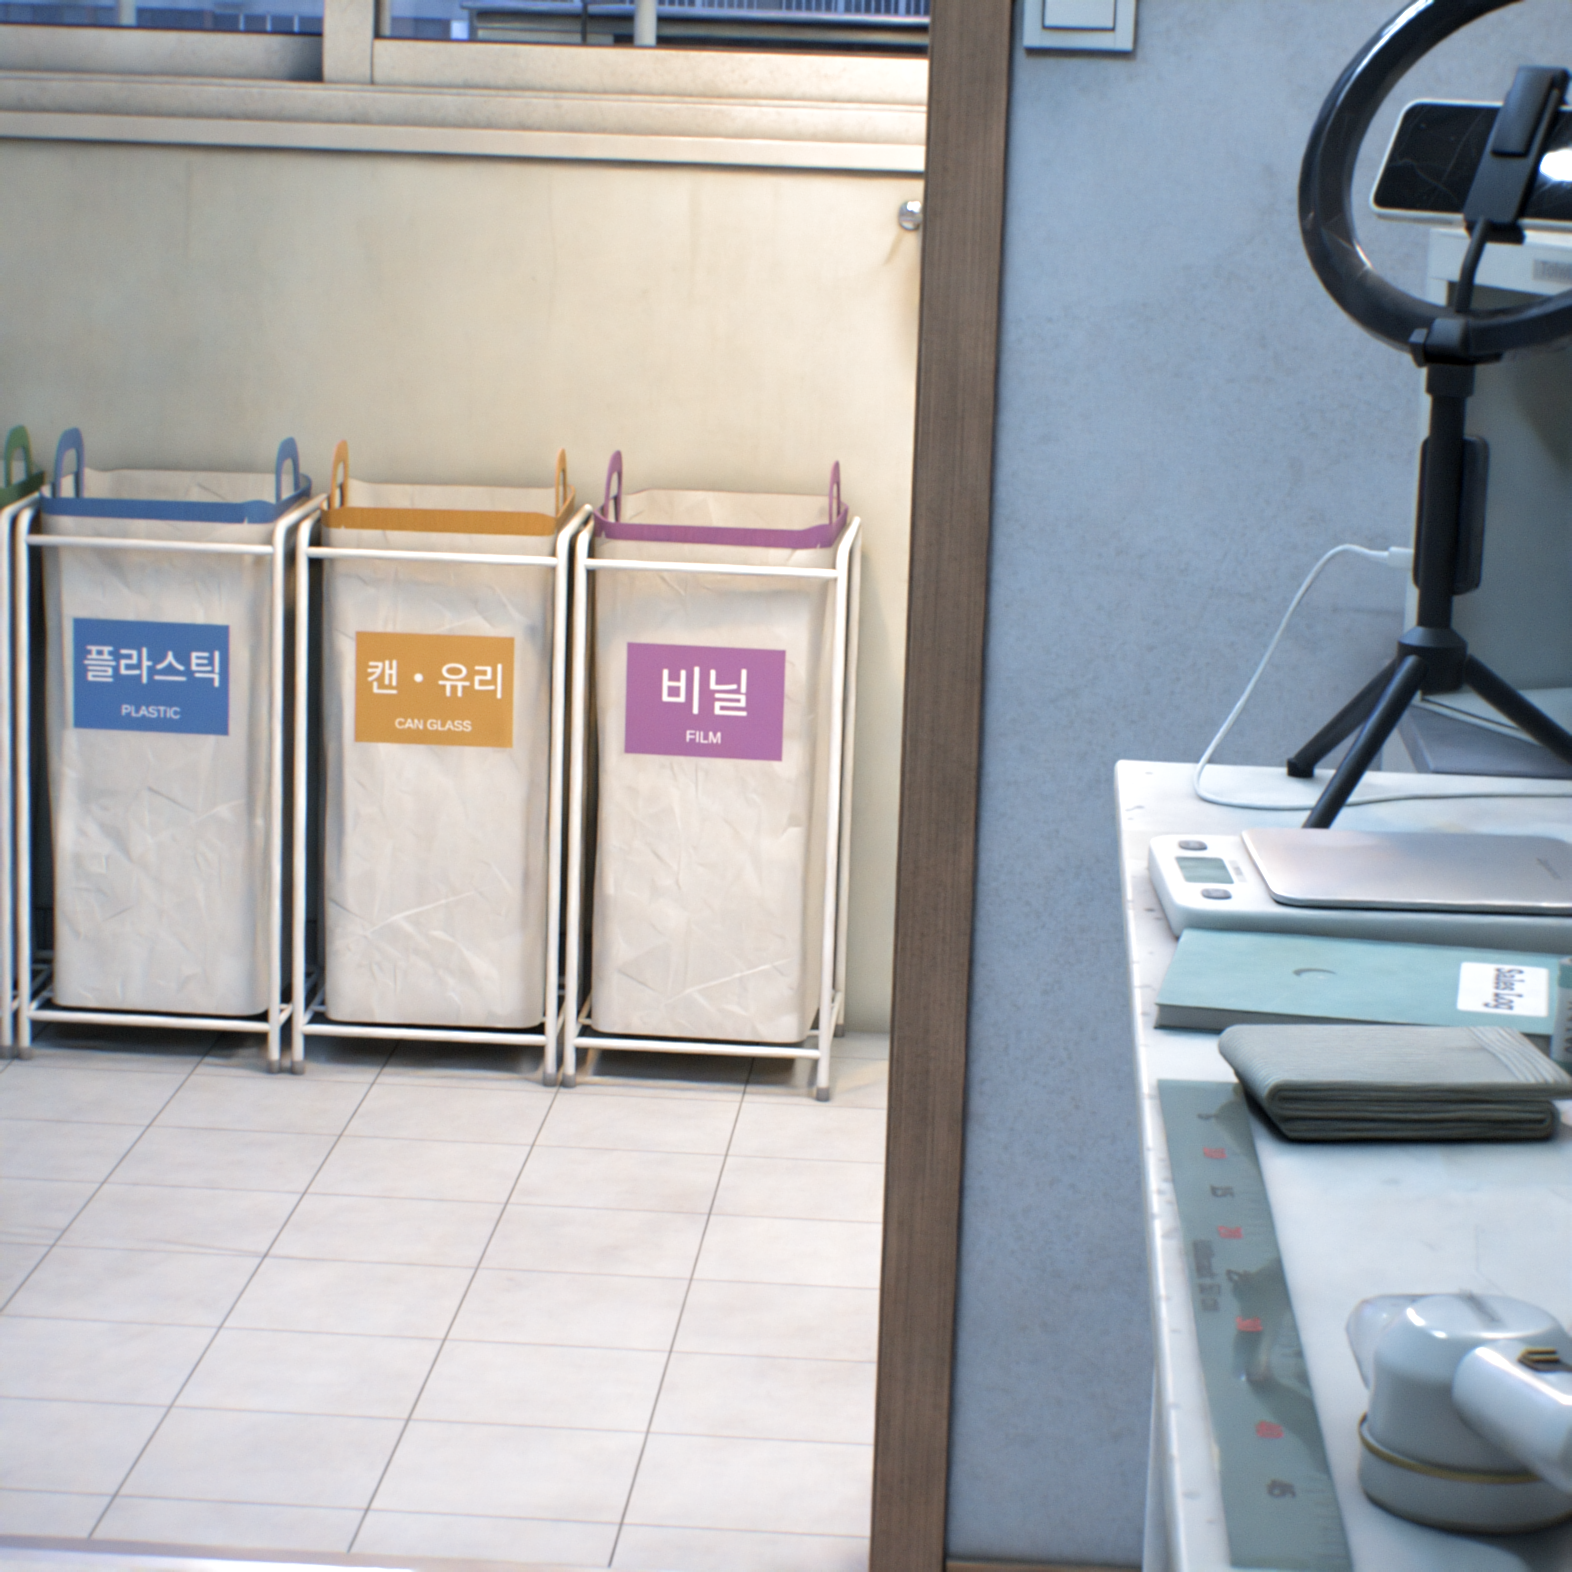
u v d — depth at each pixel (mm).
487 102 4406
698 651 4209
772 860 4259
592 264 4410
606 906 4286
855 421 4428
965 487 2717
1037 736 2760
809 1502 3151
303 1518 3082
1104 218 2686
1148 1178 1510
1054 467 2722
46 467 4493
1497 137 2150
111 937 4323
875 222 4383
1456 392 2118
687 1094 4288
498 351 4436
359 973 4311
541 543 4205
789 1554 3045
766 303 4407
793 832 4252
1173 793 2230
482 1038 4292
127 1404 3311
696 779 4250
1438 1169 1529
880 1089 4335
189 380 4463
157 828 4295
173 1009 4332
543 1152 4059
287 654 4372
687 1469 3211
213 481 4450
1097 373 2707
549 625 4243
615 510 4360
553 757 4226
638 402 4438
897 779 4506
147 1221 3792
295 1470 3179
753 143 4361
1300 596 2218
